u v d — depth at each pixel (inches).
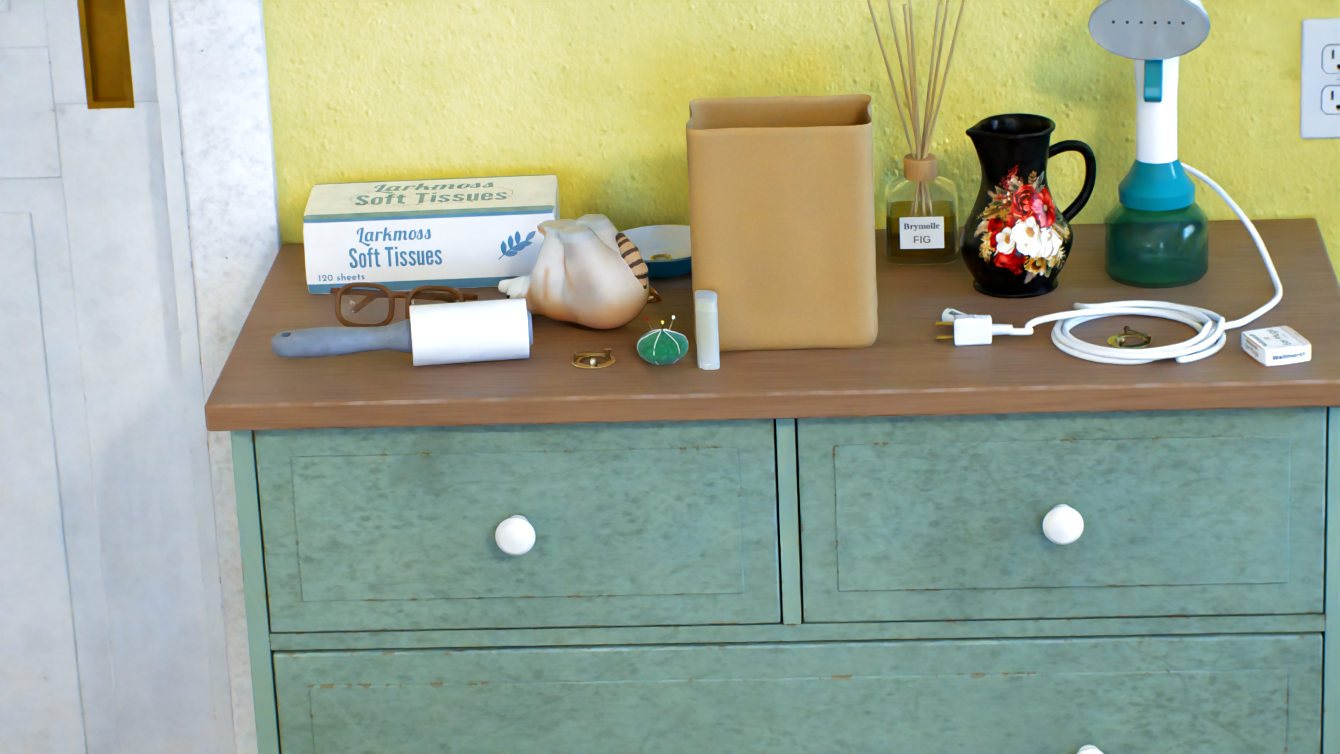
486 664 130.07
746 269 127.89
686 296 134.72
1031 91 139.79
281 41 140.69
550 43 140.16
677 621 129.13
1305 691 128.76
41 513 150.10
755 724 130.18
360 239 135.99
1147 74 131.15
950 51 135.30
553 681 130.15
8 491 149.85
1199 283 133.61
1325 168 140.19
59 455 149.38
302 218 143.00
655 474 127.24
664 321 132.26
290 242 143.35
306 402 126.13
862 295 127.93
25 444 149.13
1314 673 128.52
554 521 128.02
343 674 130.48
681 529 127.87
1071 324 129.55
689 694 129.93
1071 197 141.09
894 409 125.01
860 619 128.74
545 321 132.82
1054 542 126.15
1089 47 139.11
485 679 130.26
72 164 144.96
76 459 149.40
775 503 127.51
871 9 134.12
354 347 128.30
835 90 140.18
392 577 129.04
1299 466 126.01
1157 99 131.25
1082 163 140.62
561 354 129.48
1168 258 136.39
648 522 127.85
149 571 150.57
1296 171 140.29
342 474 127.85
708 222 127.31
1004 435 126.20
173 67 141.25
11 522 150.30
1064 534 125.82
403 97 141.17
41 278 146.90
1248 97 139.43
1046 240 132.12
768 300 128.23
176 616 151.17
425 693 130.45
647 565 128.38
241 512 128.80
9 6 143.18
